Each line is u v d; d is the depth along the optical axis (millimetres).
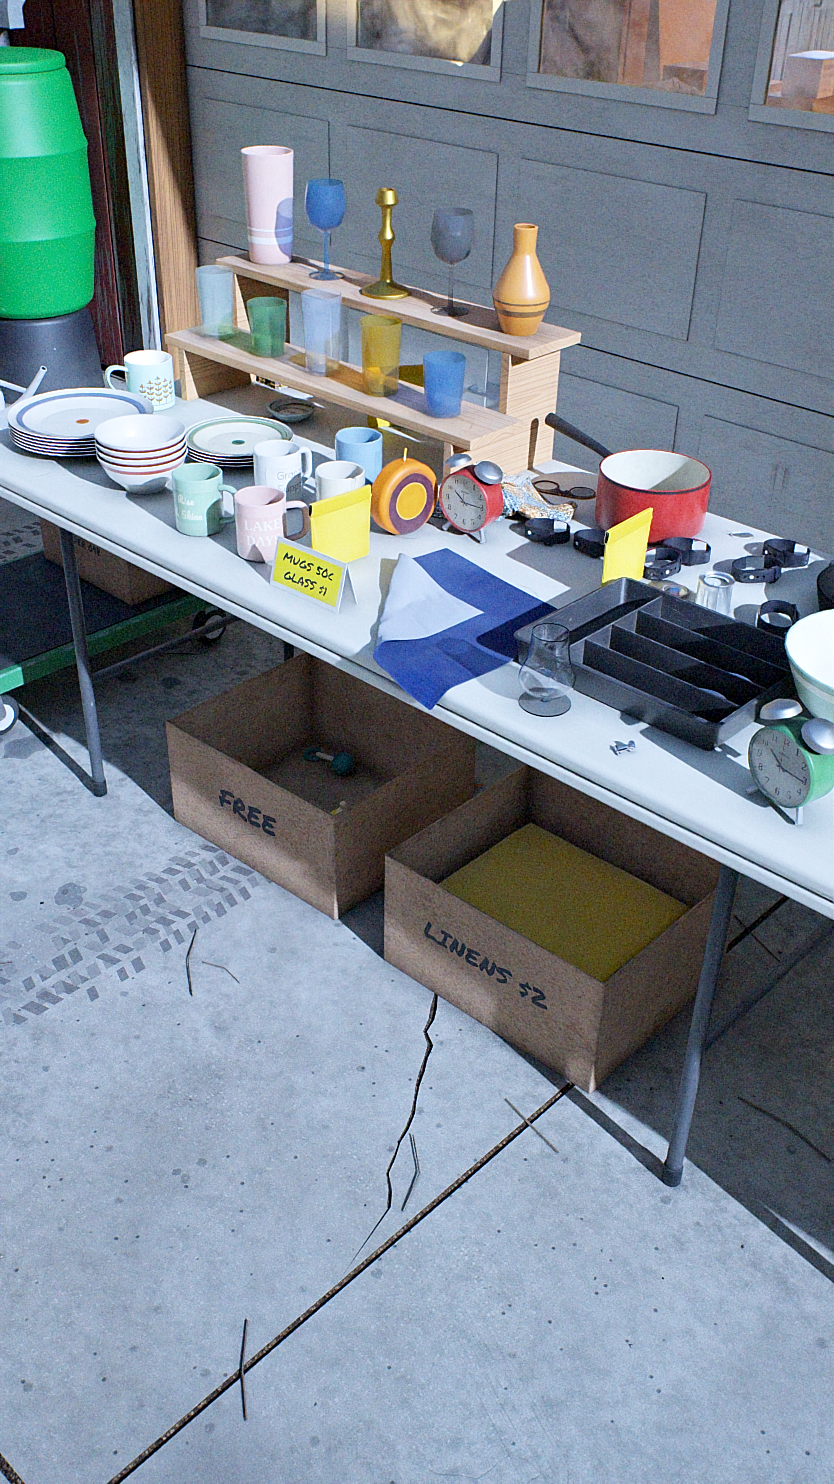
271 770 2915
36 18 4561
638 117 3346
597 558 2137
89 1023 2292
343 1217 1978
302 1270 1903
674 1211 1998
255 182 2568
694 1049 1878
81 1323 1828
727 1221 1985
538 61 3476
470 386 4029
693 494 2141
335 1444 1696
